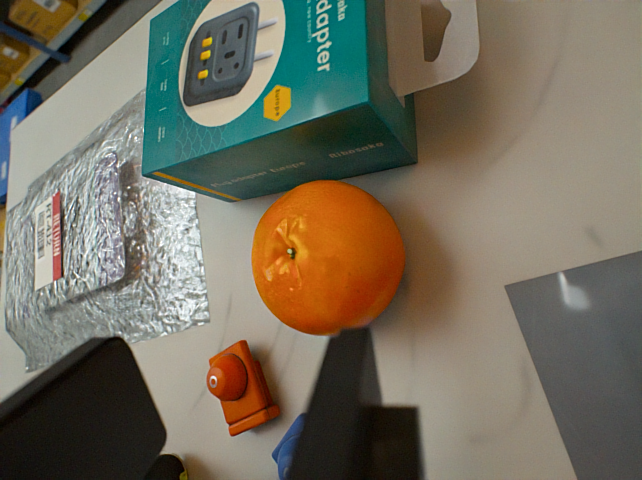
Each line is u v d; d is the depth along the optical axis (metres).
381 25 0.120
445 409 0.135
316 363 0.167
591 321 0.112
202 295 0.214
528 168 0.130
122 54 0.299
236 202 0.207
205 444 0.198
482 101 0.141
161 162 0.153
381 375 0.150
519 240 0.129
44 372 0.061
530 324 0.123
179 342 0.220
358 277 0.113
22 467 0.051
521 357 0.124
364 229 0.116
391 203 0.156
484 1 0.145
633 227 0.112
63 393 0.058
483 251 0.135
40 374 0.061
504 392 0.126
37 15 2.173
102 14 2.322
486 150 0.138
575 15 0.128
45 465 0.054
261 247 0.129
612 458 0.108
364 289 0.115
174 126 0.151
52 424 0.056
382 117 0.112
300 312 0.120
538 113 0.130
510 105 0.135
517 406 0.123
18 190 0.386
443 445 0.134
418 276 0.146
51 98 0.368
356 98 0.105
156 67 0.164
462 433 0.131
